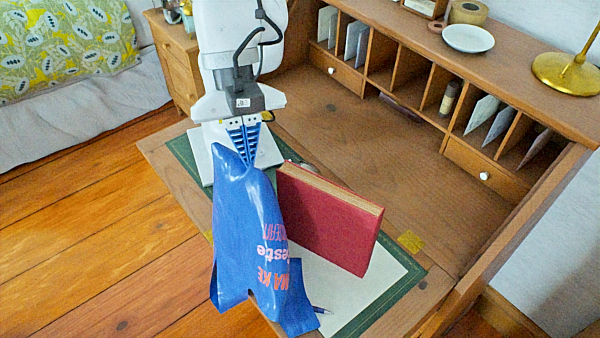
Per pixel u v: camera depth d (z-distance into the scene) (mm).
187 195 888
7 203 1787
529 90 709
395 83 1010
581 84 700
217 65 501
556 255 1094
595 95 704
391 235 824
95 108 1969
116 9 1766
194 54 1598
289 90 1150
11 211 1757
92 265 1587
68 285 1526
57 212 1759
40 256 1608
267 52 781
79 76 1834
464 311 1382
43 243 1650
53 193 1831
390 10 906
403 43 850
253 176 579
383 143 1008
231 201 608
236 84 473
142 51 2003
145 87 2115
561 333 1214
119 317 1447
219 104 529
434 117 961
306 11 1120
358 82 1105
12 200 1799
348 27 1040
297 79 1187
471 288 792
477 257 740
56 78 1743
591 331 1007
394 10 907
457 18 845
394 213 862
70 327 1417
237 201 601
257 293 647
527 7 848
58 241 1658
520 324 1321
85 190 1847
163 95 2214
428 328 890
